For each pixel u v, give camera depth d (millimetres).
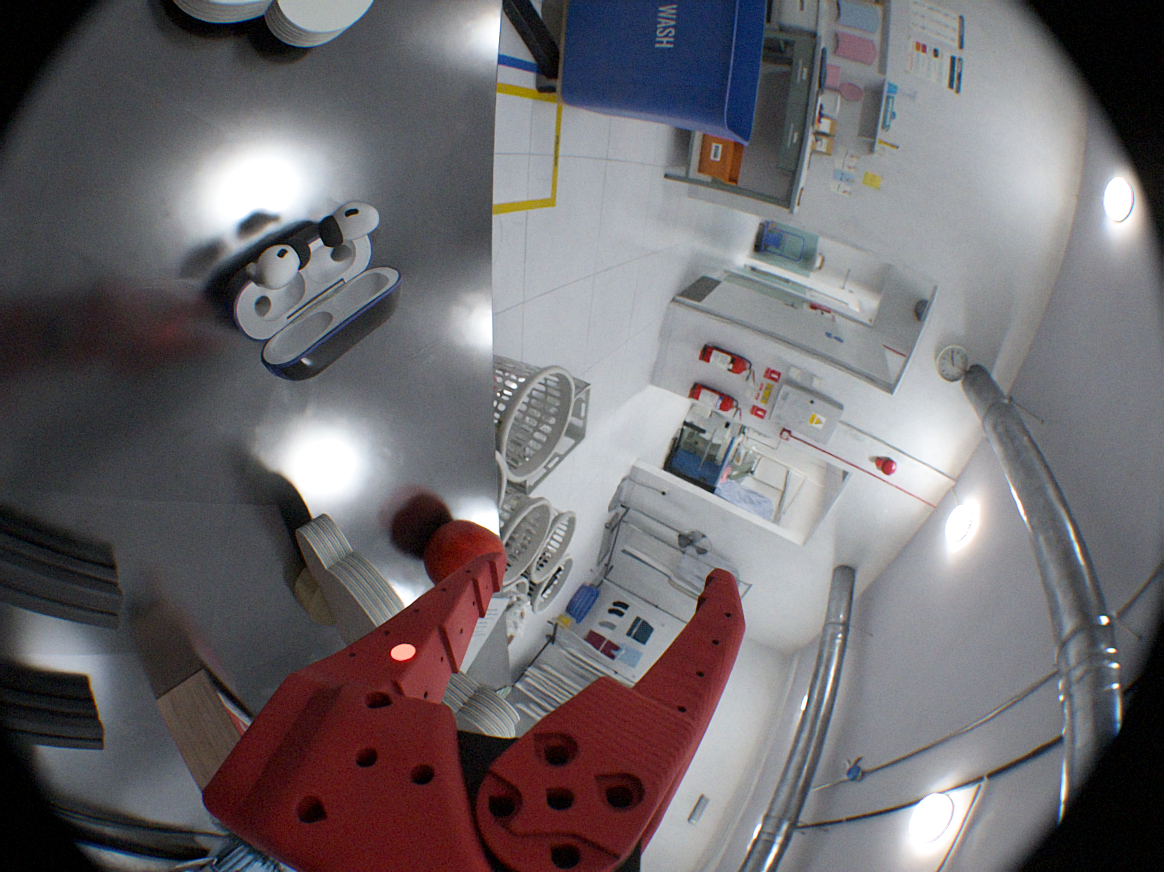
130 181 68
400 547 286
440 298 229
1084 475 862
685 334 3429
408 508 279
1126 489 521
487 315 271
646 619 4998
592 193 1761
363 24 106
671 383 3752
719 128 935
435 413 266
